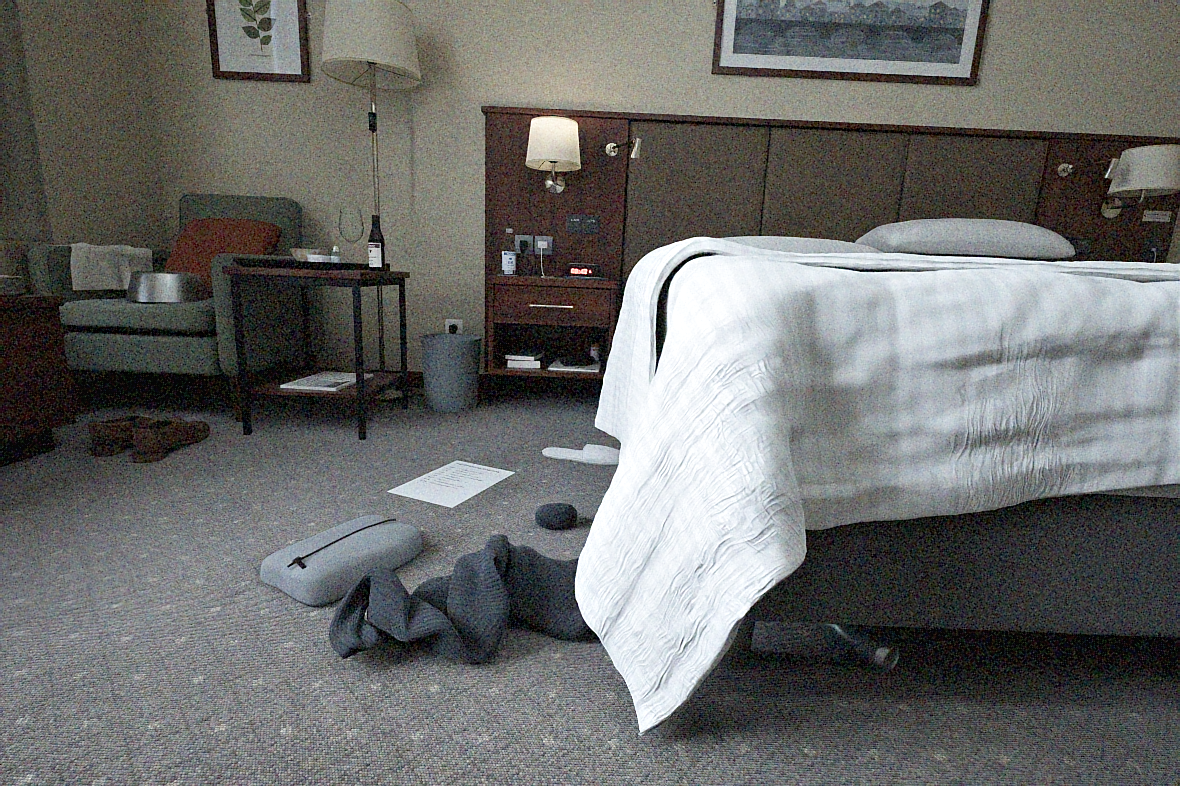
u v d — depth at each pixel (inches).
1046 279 26.64
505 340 102.79
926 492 27.74
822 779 27.43
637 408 38.77
